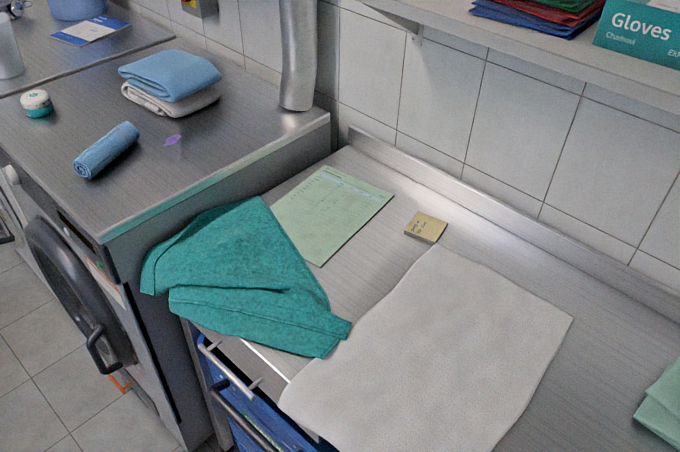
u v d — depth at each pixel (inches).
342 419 33.43
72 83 57.71
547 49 27.10
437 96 46.24
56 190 44.05
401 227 47.23
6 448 67.38
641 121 35.28
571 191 41.63
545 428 33.52
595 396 35.23
